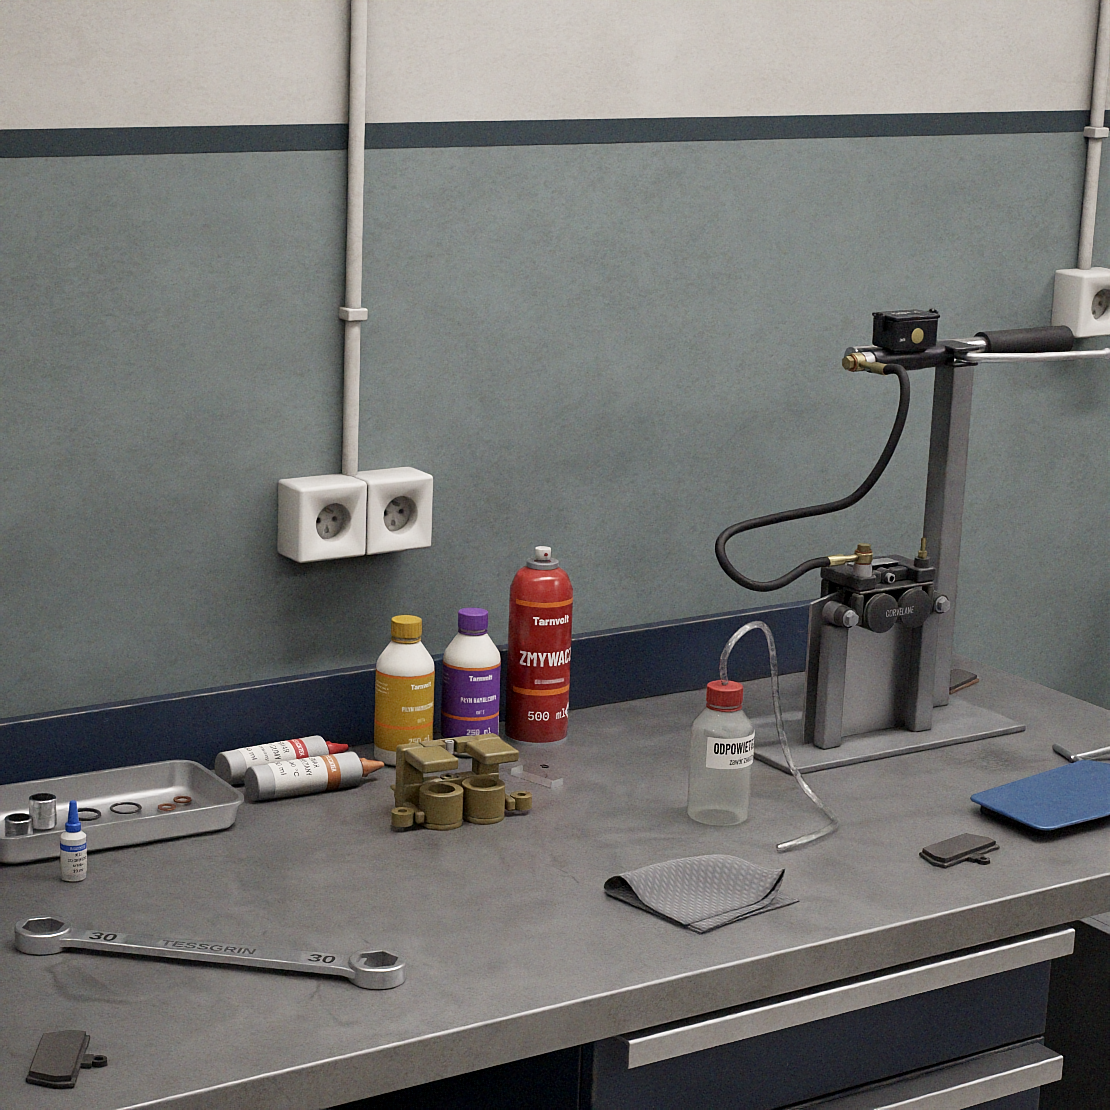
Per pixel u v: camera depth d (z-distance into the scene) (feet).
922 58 9.669
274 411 8.485
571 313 9.049
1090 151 10.201
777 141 9.380
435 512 8.920
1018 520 10.483
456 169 8.663
